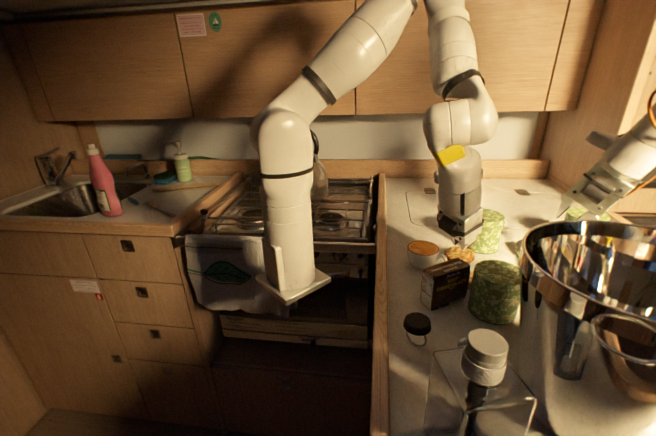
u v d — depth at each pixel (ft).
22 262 3.623
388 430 1.283
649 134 1.735
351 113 3.857
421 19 3.377
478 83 1.610
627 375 0.983
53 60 4.139
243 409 4.088
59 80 4.234
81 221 3.259
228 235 3.060
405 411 1.418
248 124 4.686
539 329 1.182
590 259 1.471
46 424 4.618
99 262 3.452
